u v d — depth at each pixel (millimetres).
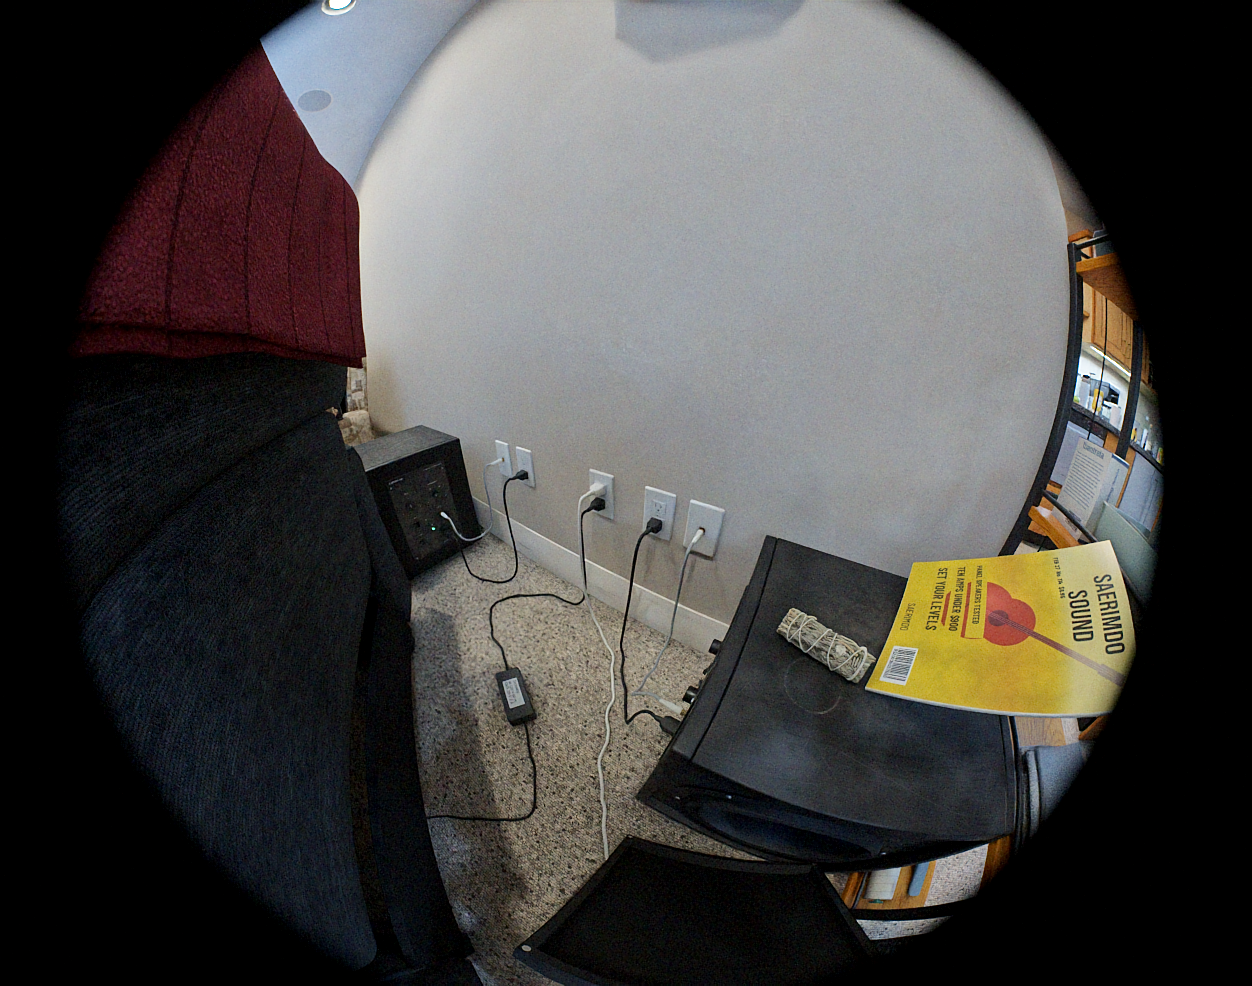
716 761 155
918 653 161
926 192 135
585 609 805
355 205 214
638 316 478
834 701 177
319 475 285
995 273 118
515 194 510
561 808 336
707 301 399
